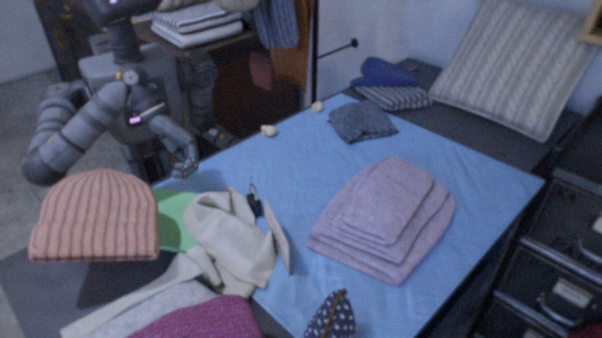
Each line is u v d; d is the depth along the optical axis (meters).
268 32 1.390
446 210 0.896
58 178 0.824
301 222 0.910
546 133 1.150
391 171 0.875
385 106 1.289
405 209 0.798
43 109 0.962
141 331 0.558
